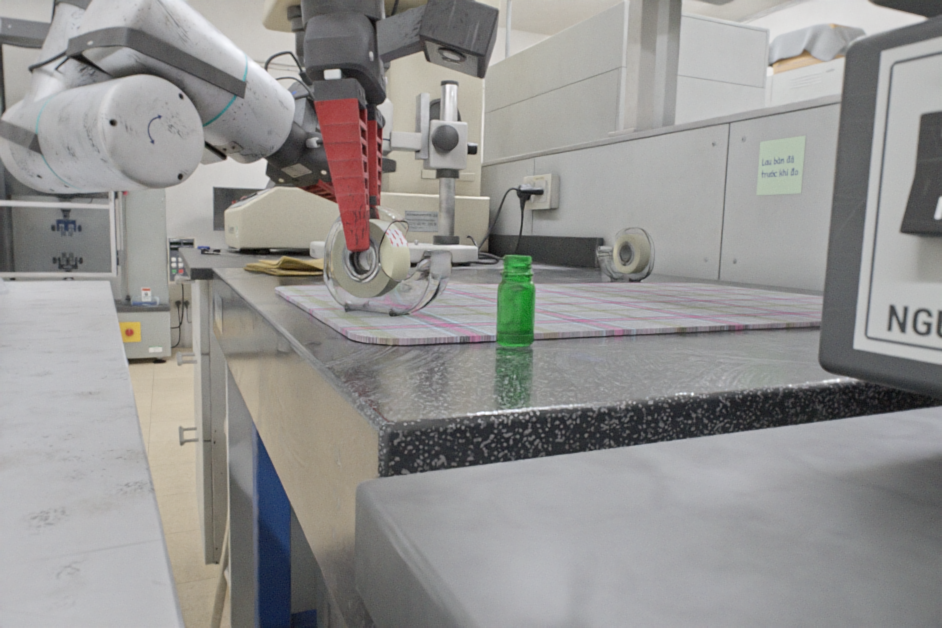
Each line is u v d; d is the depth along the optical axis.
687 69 1.559
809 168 0.904
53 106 0.627
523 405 0.254
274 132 0.722
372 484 0.171
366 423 0.241
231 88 0.667
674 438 0.276
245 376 0.615
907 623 0.115
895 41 0.190
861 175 0.200
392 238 0.465
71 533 0.220
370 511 0.161
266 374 0.483
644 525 0.151
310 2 0.446
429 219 1.642
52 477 0.268
